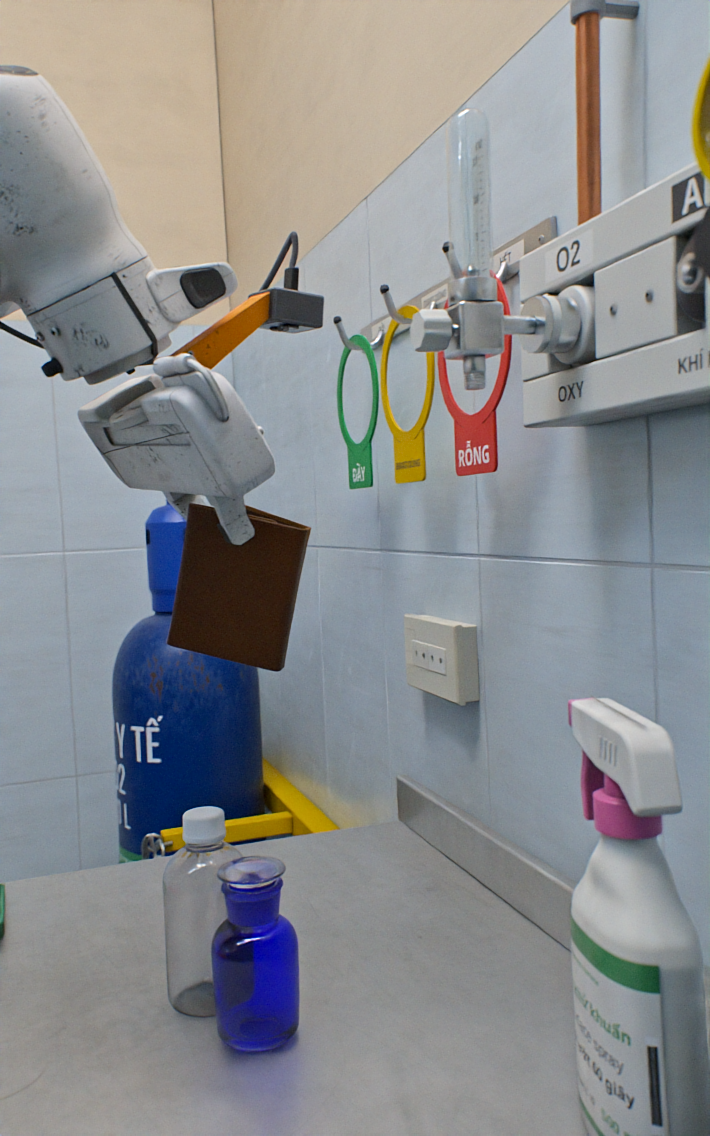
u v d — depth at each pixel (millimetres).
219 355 678
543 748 802
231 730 1454
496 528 855
